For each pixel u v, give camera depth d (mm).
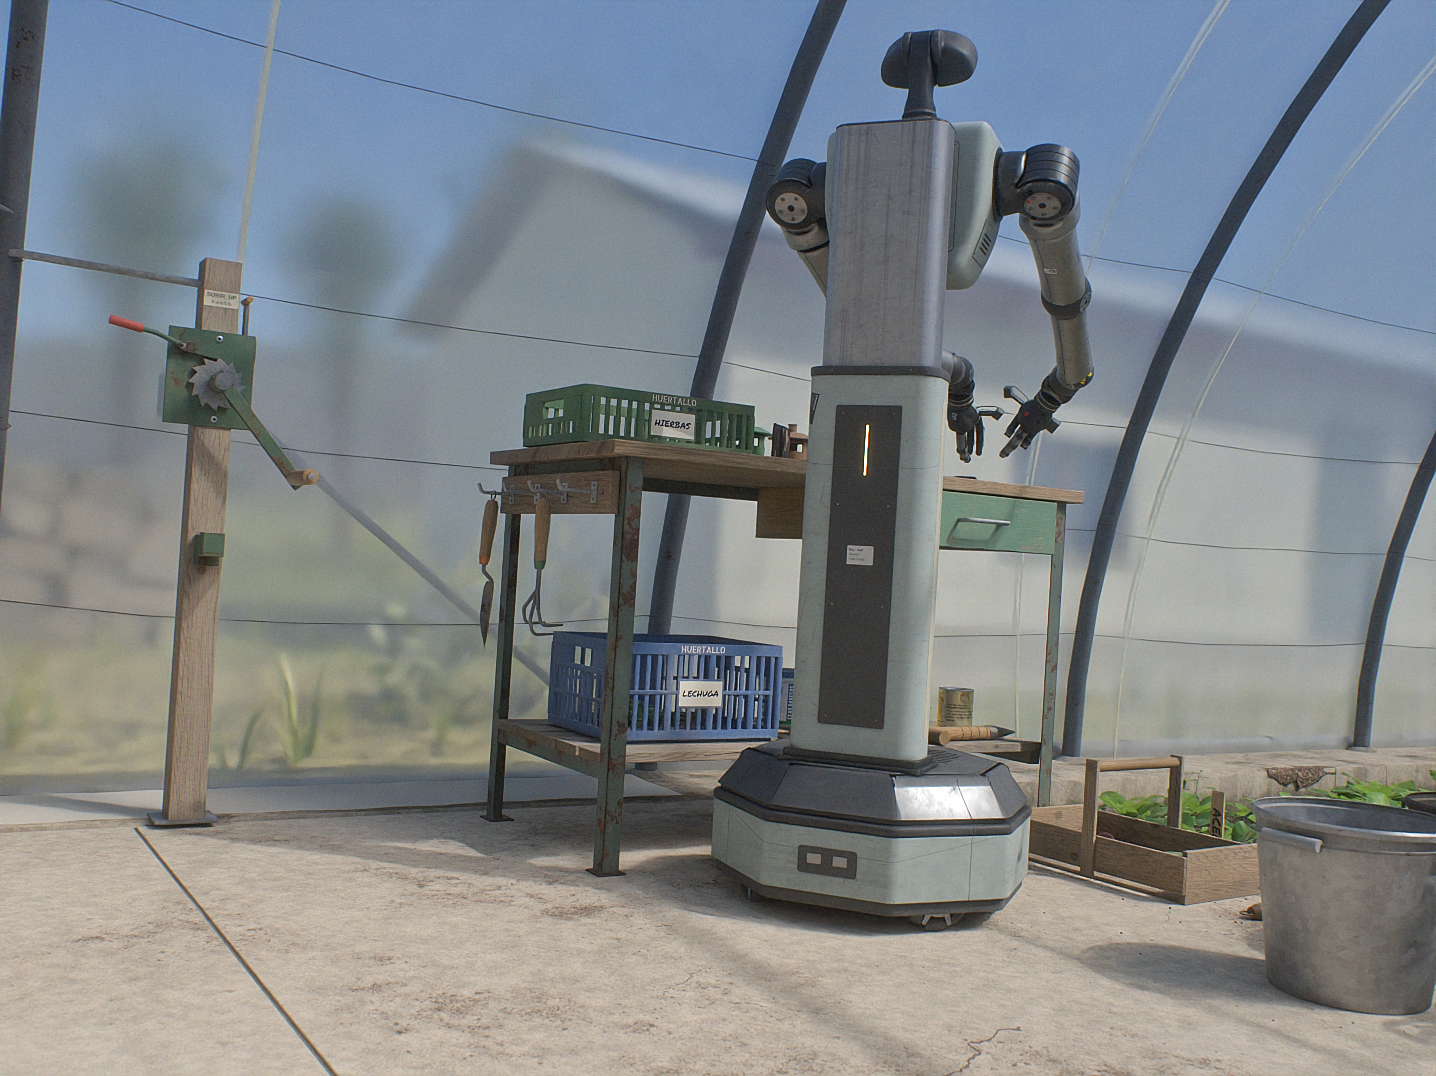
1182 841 2818
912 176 2304
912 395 2273
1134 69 3562
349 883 2317
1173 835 2837
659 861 2631
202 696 2689
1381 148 4104
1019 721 4342
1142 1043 1746
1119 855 2643
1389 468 5055
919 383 2270
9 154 2532
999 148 2455
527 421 2868
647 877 2492
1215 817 3147
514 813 3025
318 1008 1690
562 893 2337
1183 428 4434
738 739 2800
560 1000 1776
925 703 2293
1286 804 2177
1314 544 4977
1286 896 1993
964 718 3097
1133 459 4298
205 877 2298
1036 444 4134
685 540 3621
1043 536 3030
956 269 2397
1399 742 5453
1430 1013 1950
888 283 2312
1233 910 2513
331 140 2816
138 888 2202
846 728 2293
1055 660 3081
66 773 2889
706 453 2561
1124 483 4315
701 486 3190
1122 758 4585
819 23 3093
